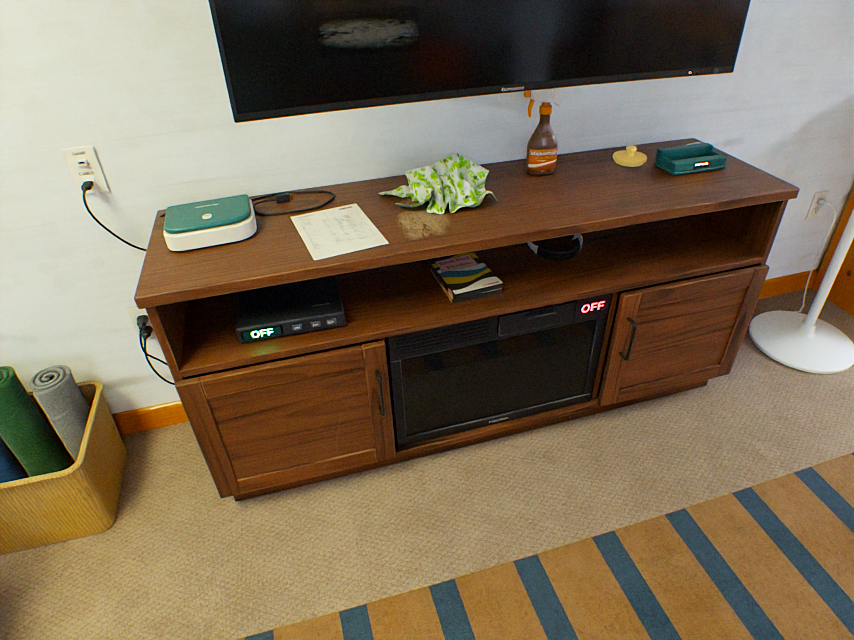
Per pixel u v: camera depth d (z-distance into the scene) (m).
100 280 1.473
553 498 1.525
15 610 1.295
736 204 1.369
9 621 1.273
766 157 1.872
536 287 1.439
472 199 1.347
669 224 1.707
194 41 1.224
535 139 1.450
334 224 1.300
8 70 1.151
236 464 1.400
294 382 1.302
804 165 1.941
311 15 0.946
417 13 0.991
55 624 1.268
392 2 0.969
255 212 1.361
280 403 1.326
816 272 2.283
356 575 1.360
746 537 1.395
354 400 1.387
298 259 1.171
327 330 1.316
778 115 1.785
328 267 1.153
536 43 1.080
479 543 1.421
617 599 1.282
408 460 1.649
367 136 1.458
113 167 1.325
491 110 1.511
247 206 1.261
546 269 1.510
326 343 1.280
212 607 1.301
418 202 1.386
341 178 1.504
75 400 1.475
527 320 1.430
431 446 1.588
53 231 1.367
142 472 1.639
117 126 1.277
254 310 1.309
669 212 1.324
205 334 1.319
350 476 1.609
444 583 1.332
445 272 1.458
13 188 1.285
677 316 1.548
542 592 1.304
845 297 2.172
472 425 1.608
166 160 1.351
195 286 1.098
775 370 1.913
